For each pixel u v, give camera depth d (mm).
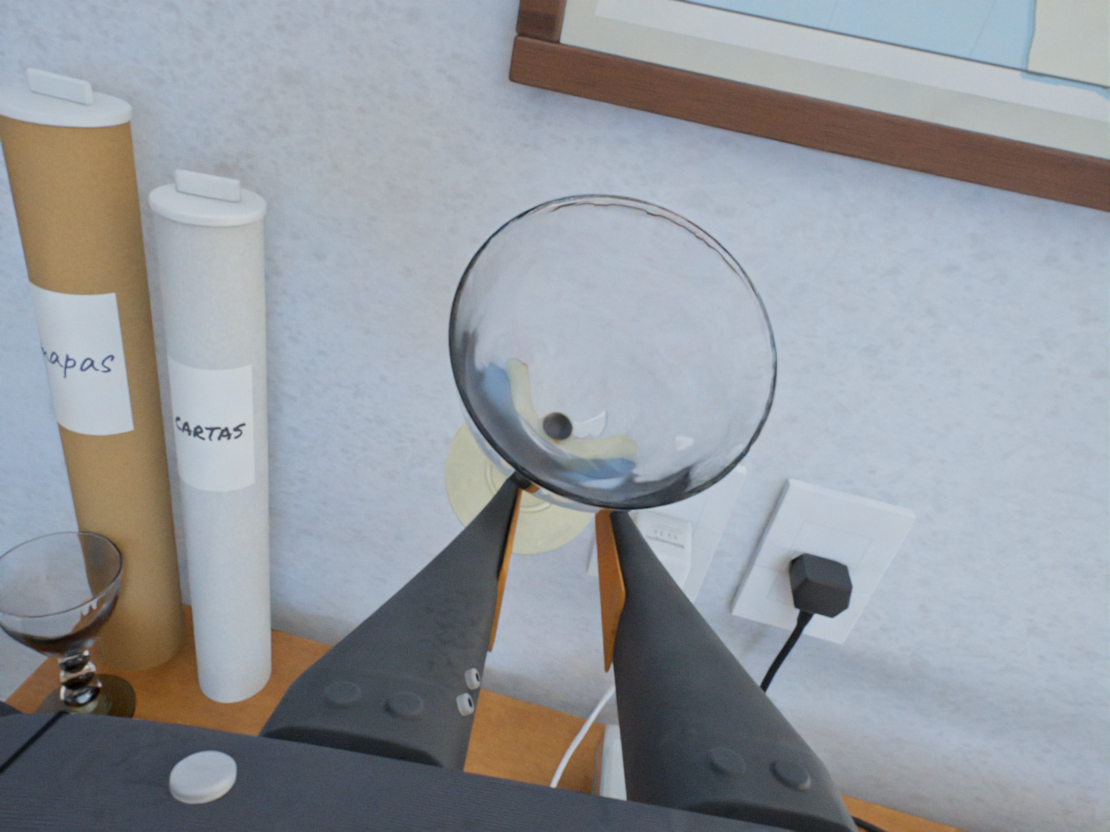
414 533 569
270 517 590
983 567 485
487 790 73
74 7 420
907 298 410
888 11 337
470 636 111
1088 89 337
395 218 445
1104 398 416
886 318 417
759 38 352
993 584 490
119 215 388
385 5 388
